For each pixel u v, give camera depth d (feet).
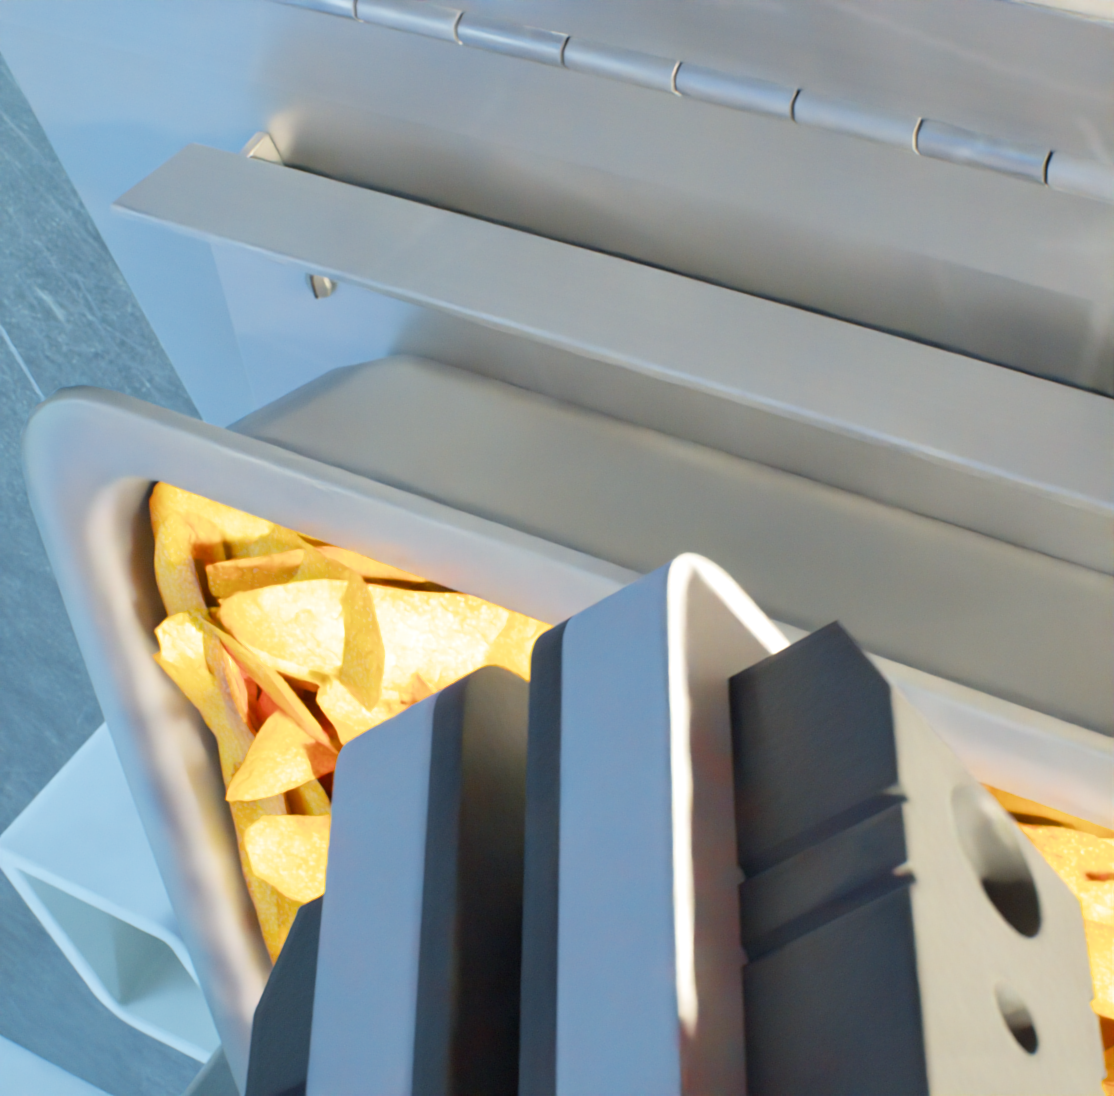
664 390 1.854
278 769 1.869
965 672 1.613
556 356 1.898
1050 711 1.578
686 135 1.732
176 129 2.079
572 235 1.892
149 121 2.092
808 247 1.754
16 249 9.959
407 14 1.782
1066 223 1.592
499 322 1.795
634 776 0.382
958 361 1.688
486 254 1.848
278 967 0.427
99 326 10.037
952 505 1.756
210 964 2.186
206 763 2.071
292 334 2.057
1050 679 1.600
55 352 10.402
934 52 1.548
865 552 1.714
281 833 1.925
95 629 1.997
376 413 1.889
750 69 1.650
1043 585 1.671
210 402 2.379
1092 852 1.530
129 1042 17.008
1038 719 1.486
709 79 1.665
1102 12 1.457
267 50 1.923
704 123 1.713
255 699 1.959
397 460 1.841
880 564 1.703
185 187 1.969
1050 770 1.489
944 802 0.382
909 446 1.642
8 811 14.921
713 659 0.406
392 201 1.912
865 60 1.586
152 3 1.960
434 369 1.942
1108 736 1.556
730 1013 0.359
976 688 1.600
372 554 1.743
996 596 1.667
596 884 0.373
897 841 0.365
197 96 2.028
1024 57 1.510
